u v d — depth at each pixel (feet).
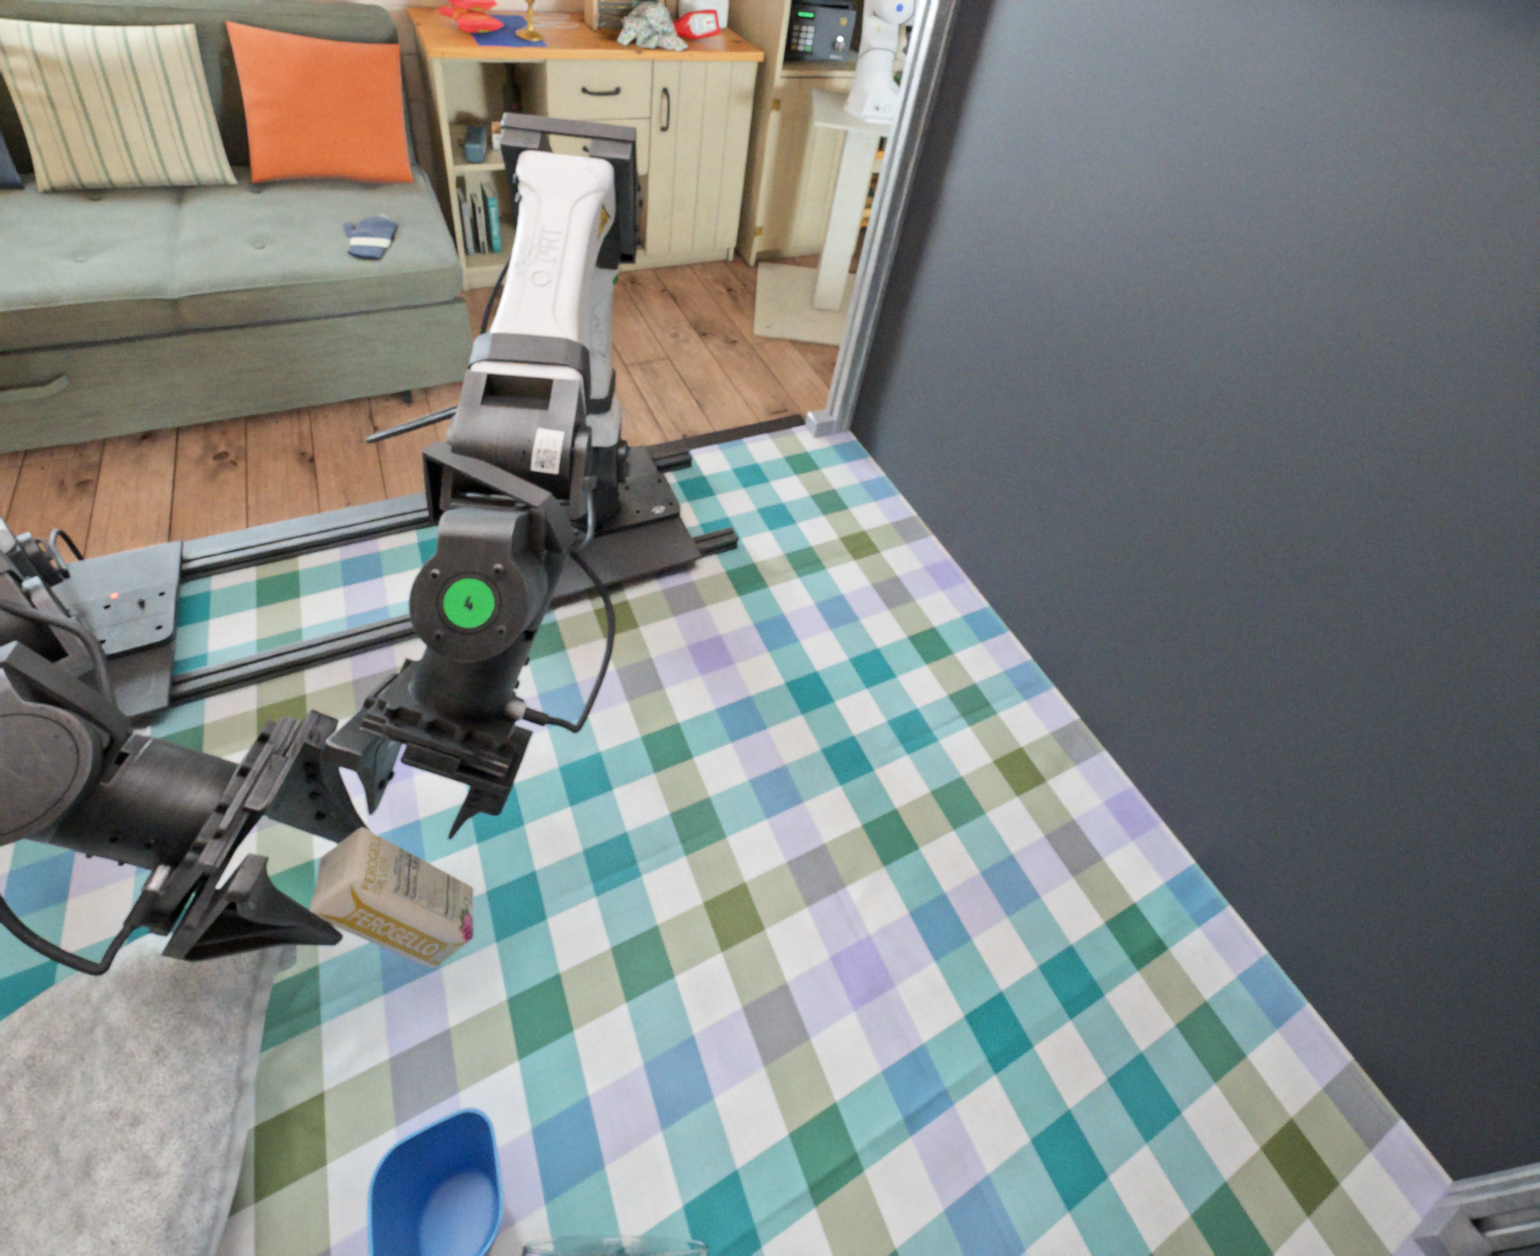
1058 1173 1.724
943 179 2.714
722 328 8.958
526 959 1.875
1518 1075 1.654
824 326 9.241
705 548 2.881
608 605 1.645
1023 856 2.241
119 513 5.803
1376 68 1.527
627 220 1.943
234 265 5.980
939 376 2.950
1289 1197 1.755
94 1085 1.394
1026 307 2.481
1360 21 1.536
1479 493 1.510
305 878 1.936
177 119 6.503
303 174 7.072
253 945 1.439
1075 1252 1.634
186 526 5.801
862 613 2.831
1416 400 1.572
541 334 1.537
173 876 1.266
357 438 6.763
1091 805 2.391
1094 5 2.051
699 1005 1.856
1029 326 2.485
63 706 1.220
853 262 10.709
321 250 6.326
